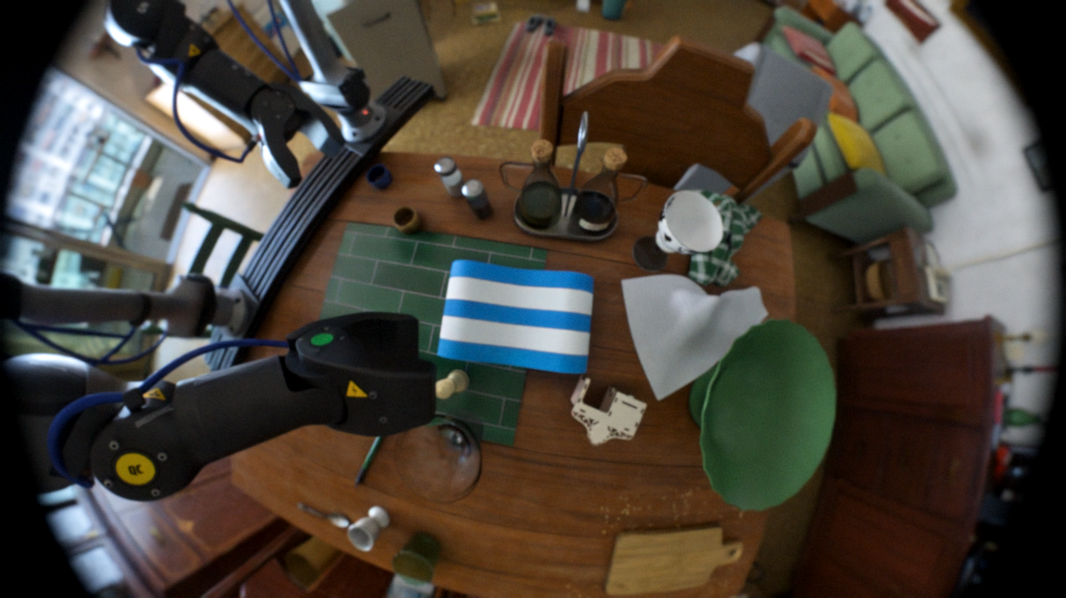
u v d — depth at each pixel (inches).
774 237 17.19
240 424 4.44
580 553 13.13
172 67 4.16
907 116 23.19
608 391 14.96
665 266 16.75
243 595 7.18
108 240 46.02
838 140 33.99
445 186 16.91
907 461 19.80
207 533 17.83
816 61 38.53
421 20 35.22
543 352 13.17
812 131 10.15
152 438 2.55
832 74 38.83
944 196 21.35
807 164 42.37
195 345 44.43
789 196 50.72
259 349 15.78
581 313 13.43
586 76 57.12
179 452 3.04
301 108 9.21
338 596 10.75
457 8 66.46
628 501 13.83
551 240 17.15
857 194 30.44
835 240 48.50
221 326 13.84
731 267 16.66
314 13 8.81
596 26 62.84
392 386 6.87
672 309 15.62
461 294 13.41
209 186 54.59
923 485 15.35
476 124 54.15
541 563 13.01
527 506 13.89
